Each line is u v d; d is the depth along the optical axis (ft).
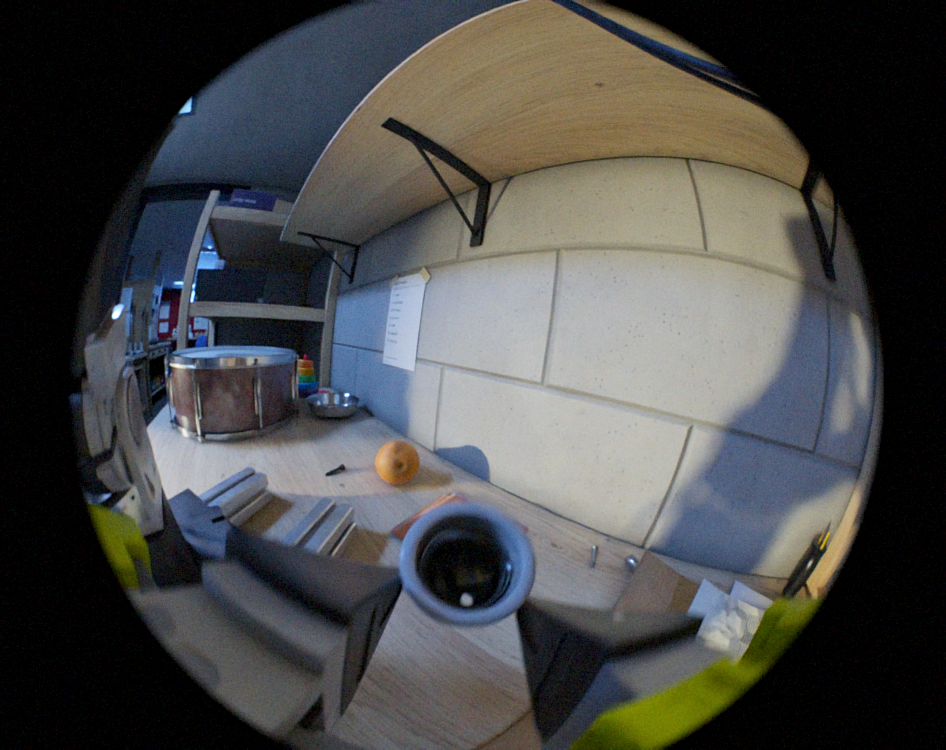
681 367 0.717
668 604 0.424
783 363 0.414
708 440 0.646
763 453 0.475
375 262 2.101
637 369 0.831
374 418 2.068
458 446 1.459
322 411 1.755
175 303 8.388
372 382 2.130
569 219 0.945
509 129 0.712
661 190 0.640
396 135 0.762
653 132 0.453
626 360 0.858
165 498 0.199
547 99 0.481
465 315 1.381
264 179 2.516
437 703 0.218
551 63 0.280
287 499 0.807
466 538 0.251
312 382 2.354
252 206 1.603
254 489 0.661
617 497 0.881
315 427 1.620
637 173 0.686
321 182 1.081
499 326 1.237
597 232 0.872
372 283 2.126
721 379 0.611
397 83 0.410
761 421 0.491
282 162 2.240
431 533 0.219
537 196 1.030
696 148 0.398
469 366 1.377
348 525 0.726
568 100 0.458
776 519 0.370
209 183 1.610
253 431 1.207
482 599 0.215
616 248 0.831
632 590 0.509
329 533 0.580
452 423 1.483
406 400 1.784
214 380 0.951
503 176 1.111
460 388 1.428
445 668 0.325
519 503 1.130
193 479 0.603
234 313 1.816
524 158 0.917
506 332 1.212
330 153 0.808
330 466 1.168
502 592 0.185
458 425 1.451
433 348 1.566
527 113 0.588
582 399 0.984
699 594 0.413
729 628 0.204
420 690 0.249
